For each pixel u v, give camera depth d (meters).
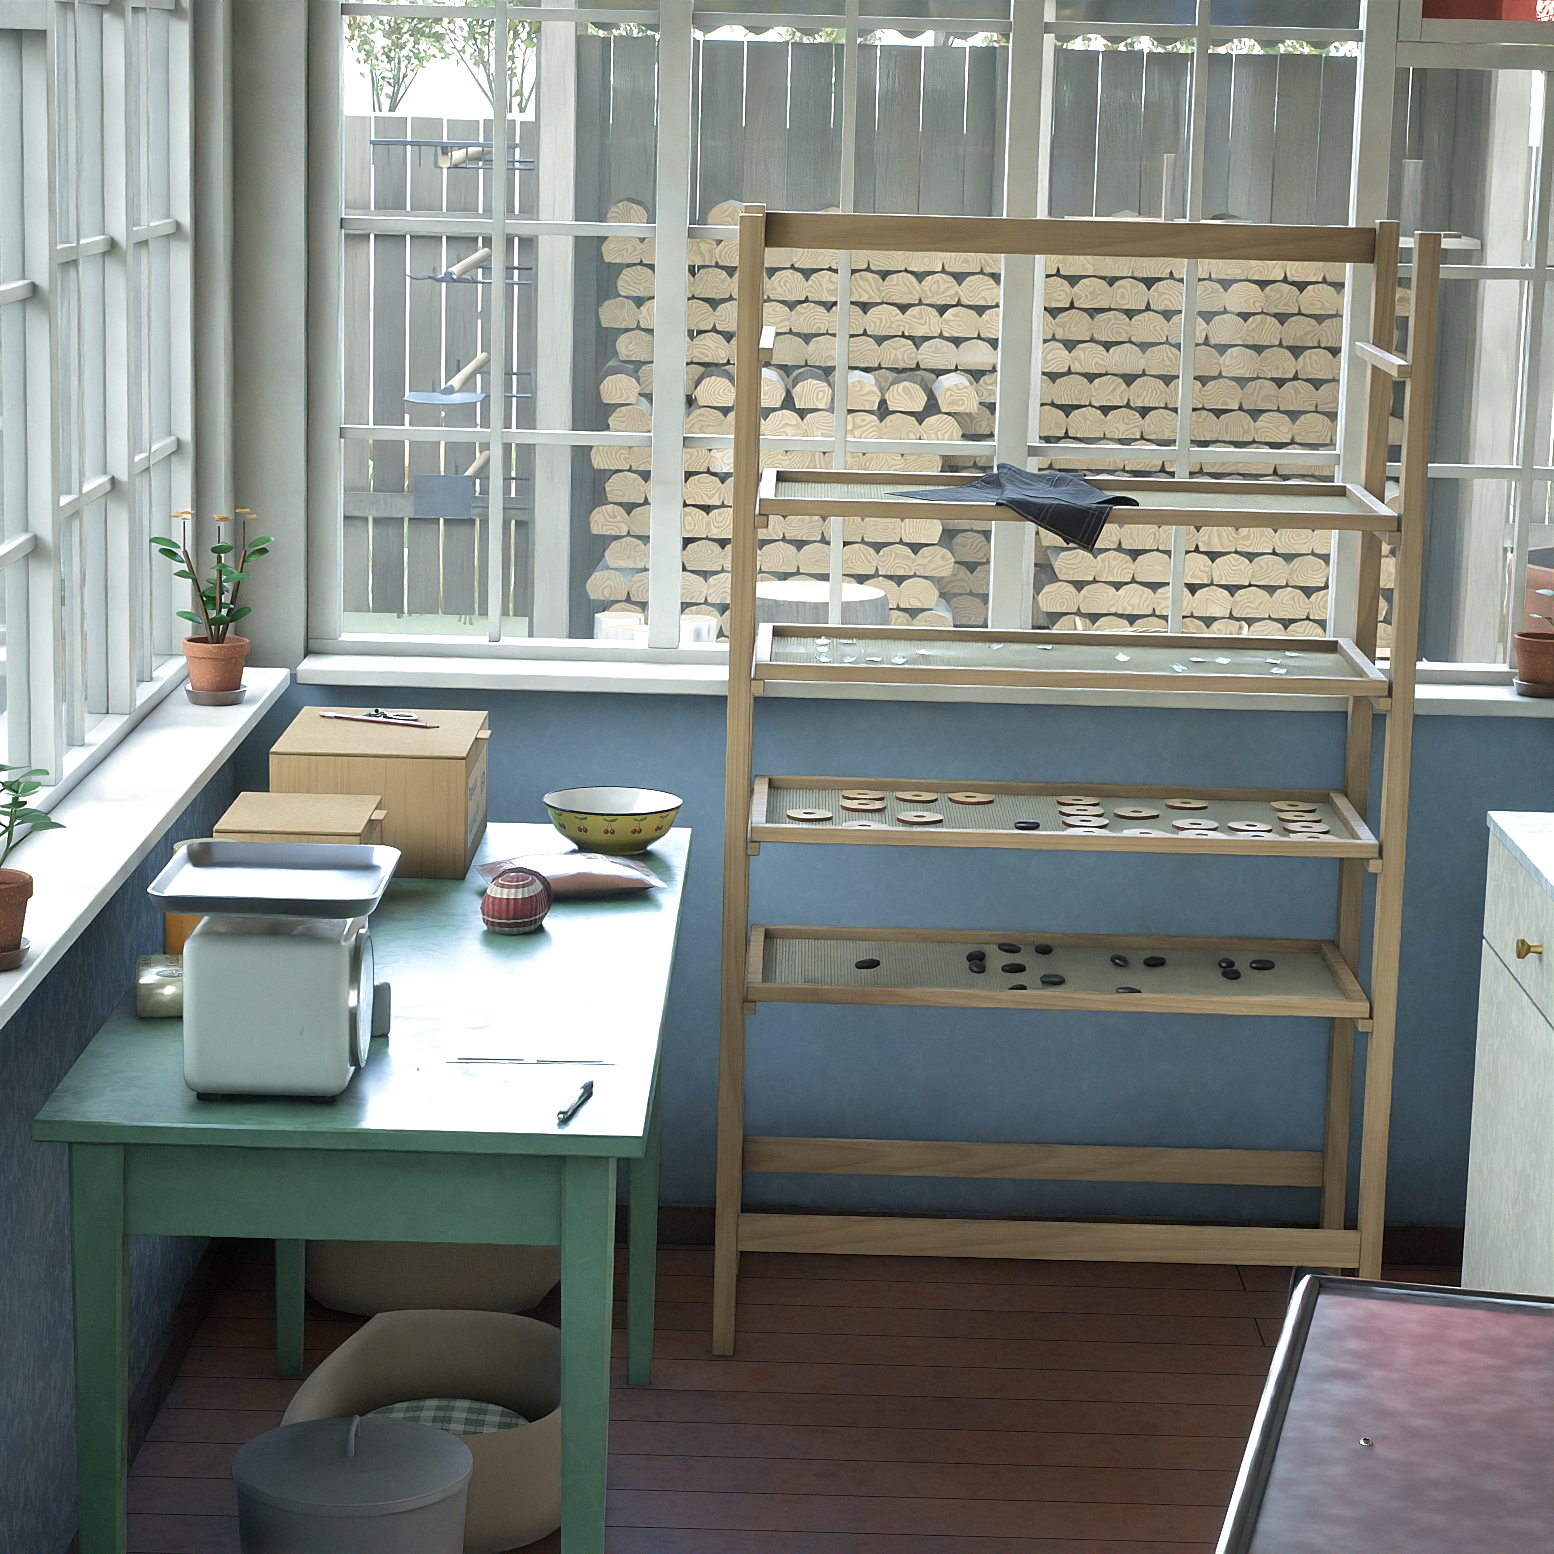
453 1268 5.230
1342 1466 1.923
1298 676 4.997
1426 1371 2.066
